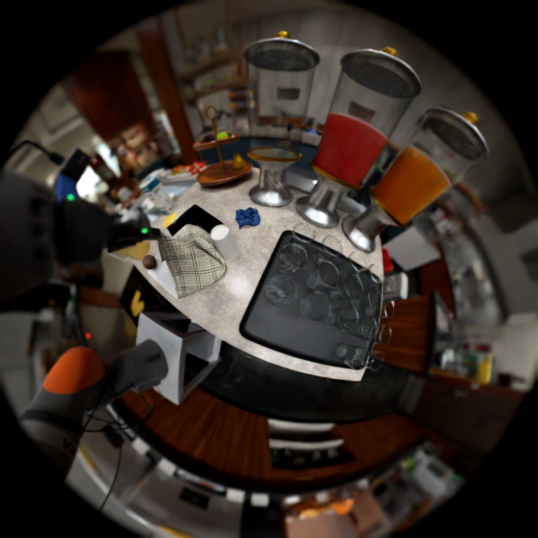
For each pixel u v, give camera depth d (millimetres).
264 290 307
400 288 921
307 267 330
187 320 1080
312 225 386
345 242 372
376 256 365
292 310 293
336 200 296
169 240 184
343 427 504
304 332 276
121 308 870
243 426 489
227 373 931
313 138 739
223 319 283
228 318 284
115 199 1684
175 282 255
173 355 351
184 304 288
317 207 346
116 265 1236
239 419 561
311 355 256
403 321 619
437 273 793
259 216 364
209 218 332
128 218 64
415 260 970
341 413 703
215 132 222
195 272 267
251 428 486
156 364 277
